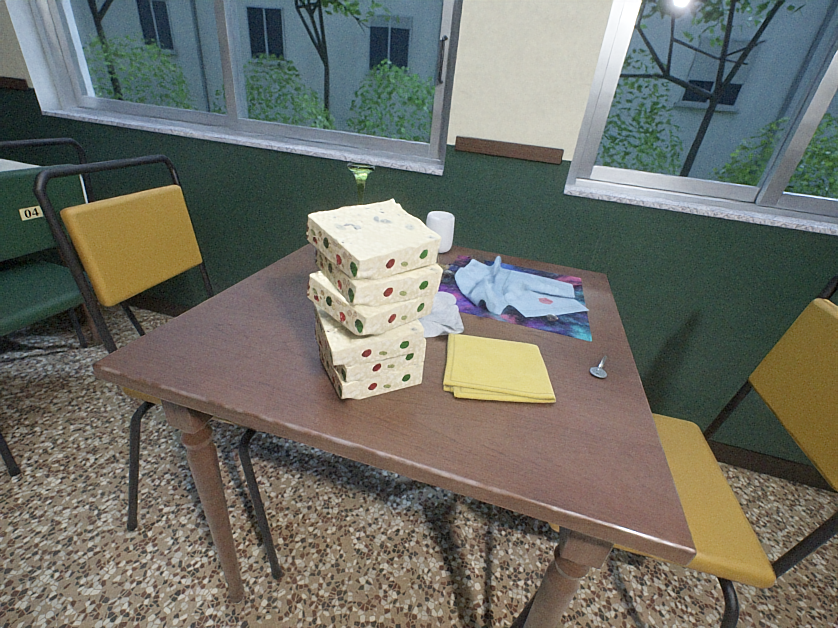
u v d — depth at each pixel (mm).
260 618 937
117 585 968
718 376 1375
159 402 924
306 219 1560
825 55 1048
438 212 1097
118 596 948
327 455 1367
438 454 479
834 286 765
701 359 1366
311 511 1183
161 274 1009
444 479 458
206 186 1624
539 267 1075
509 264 1073
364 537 1130
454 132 1265
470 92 1202
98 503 1142
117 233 888
